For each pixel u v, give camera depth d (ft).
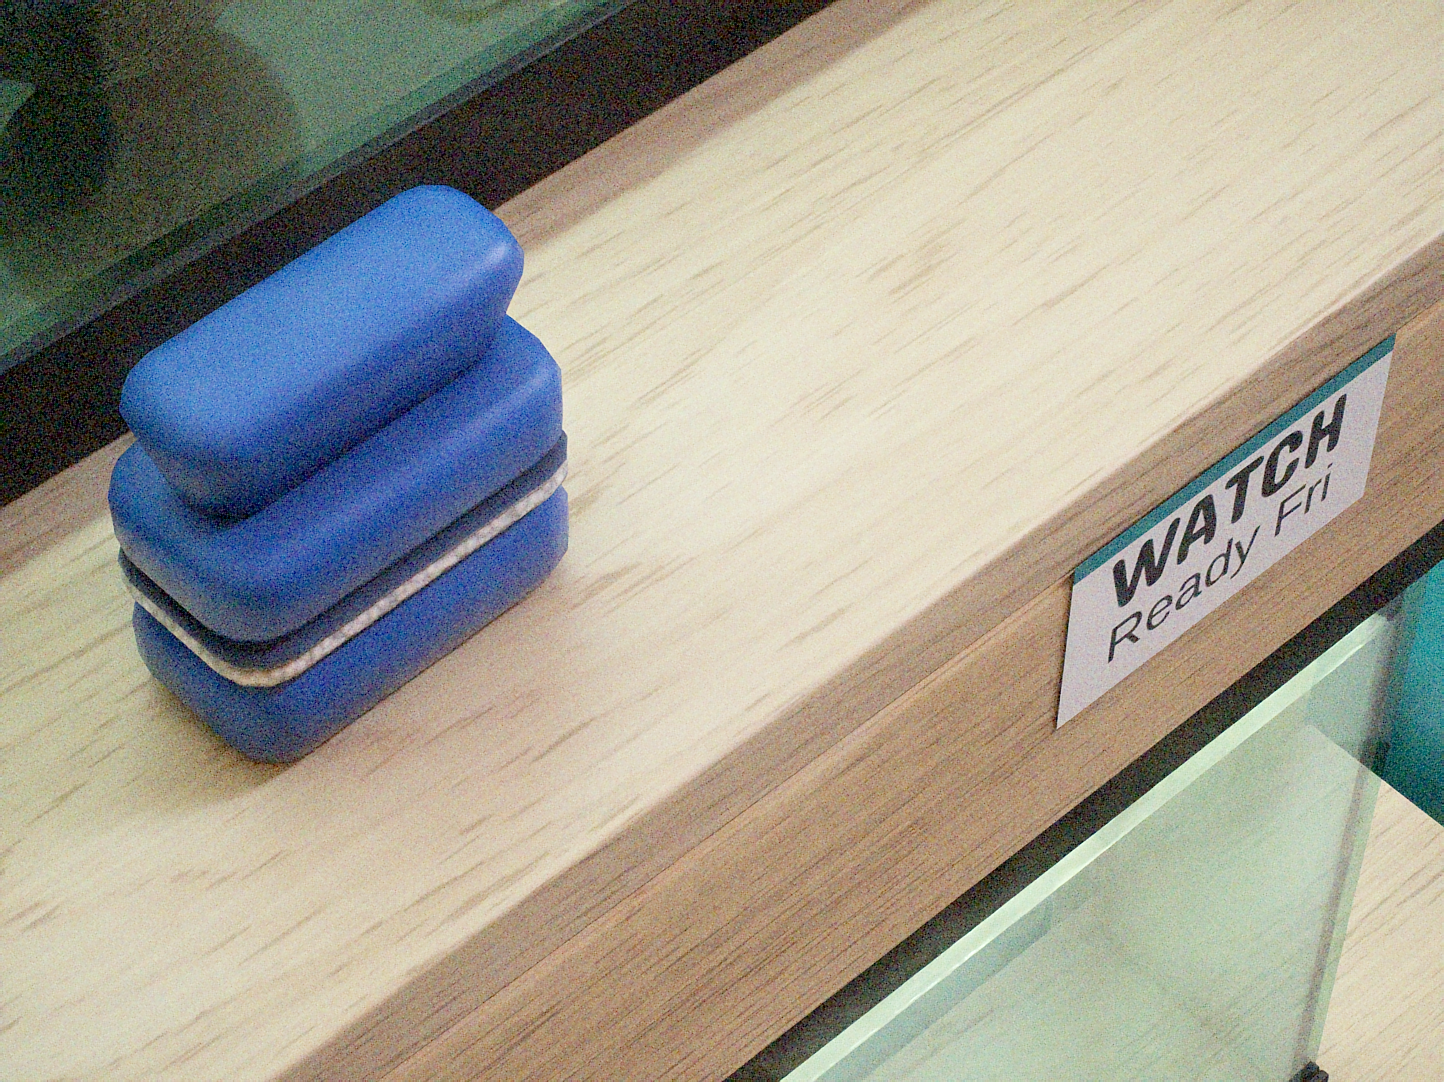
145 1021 1.529
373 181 1.775
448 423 1.566
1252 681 2.986
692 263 1.836
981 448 1.751
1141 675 1.912
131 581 1.579
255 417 1.479
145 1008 1.534
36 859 1.586
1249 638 1.988
